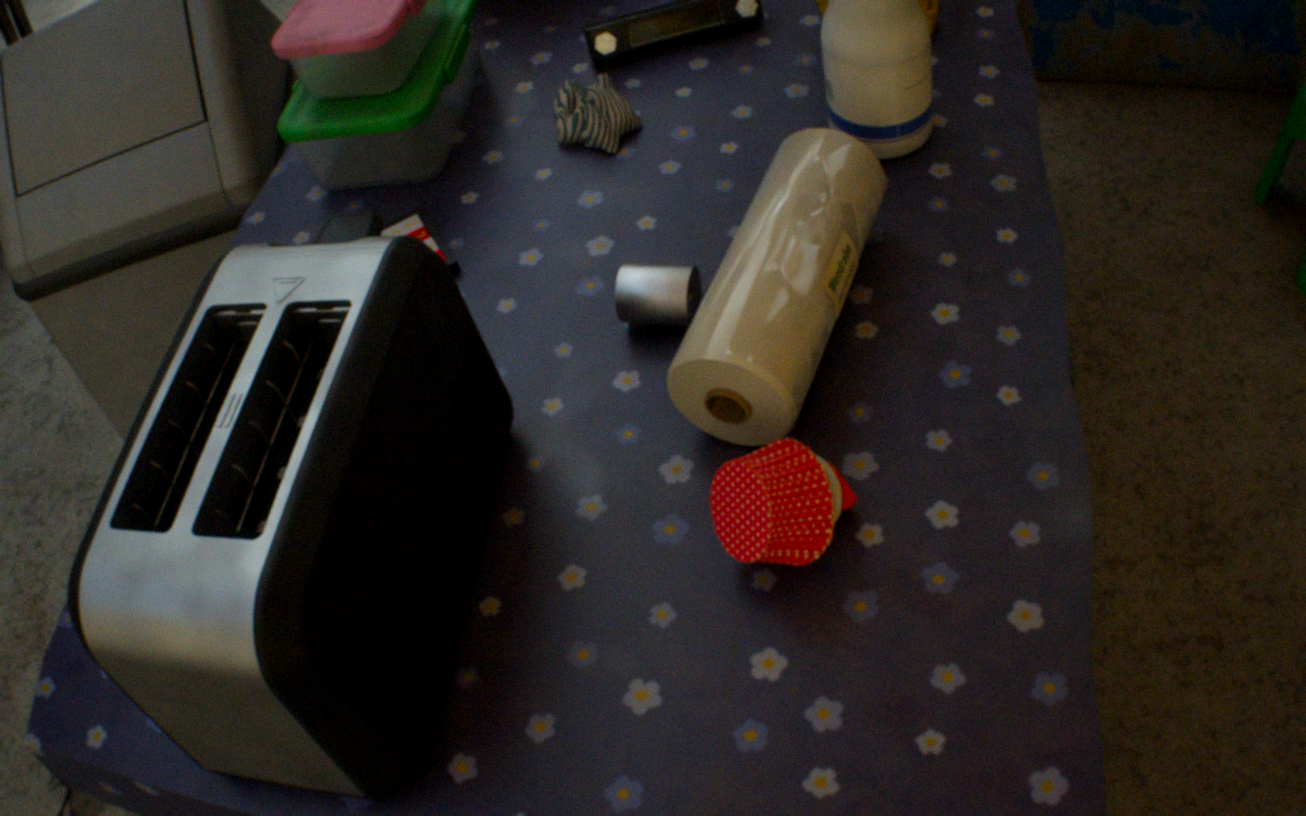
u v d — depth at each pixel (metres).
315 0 0.894
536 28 1.054
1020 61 0.916
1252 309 1.676
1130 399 1.608
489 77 1.012
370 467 0.542
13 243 1.155
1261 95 2.010
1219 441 1.535
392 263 0.594
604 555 0.671
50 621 1.643
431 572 0.602
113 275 1.207
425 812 0.582
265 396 0.568
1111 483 1.524
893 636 0.609
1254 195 1.836
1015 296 0.750
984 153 0.846
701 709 0.600
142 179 1.156
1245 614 1.359
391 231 0.877
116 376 1.318
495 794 0.584
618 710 0.607
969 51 0.933
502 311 0.814
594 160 0.908
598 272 0.824
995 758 0.555
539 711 0.613
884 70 0.791
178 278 1.234
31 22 2.426
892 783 0.556
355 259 0.598
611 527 0.683
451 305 0.638
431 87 0.881
